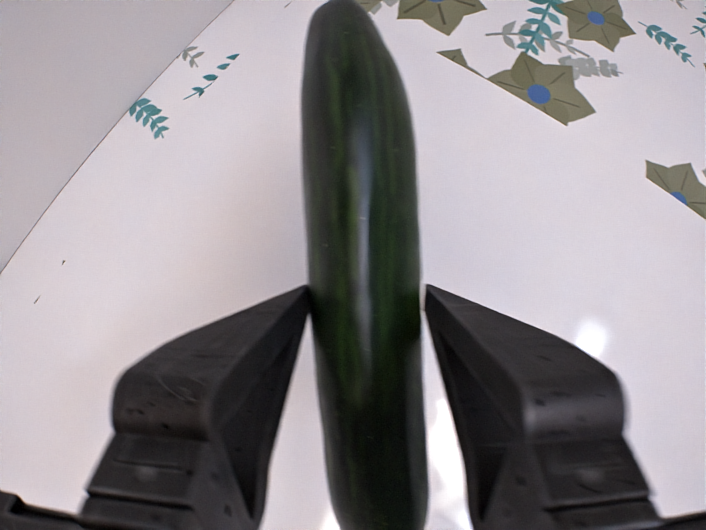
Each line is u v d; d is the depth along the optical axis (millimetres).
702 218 319
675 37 367
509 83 360
